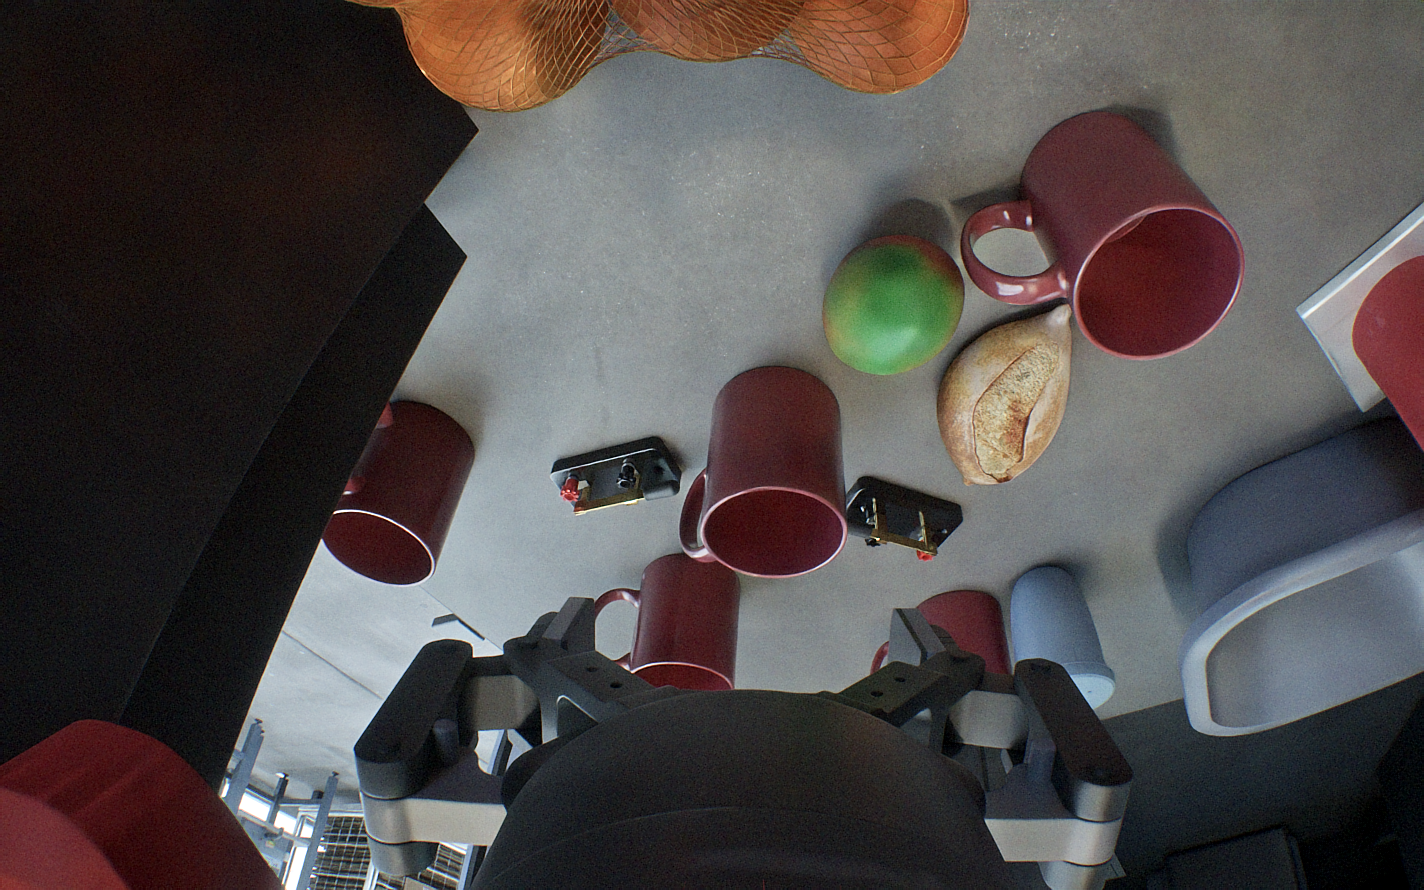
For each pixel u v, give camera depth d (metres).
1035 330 0.407
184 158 0.172
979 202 0.378
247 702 0.184
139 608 0.135
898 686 0.146
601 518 0.578
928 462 0.515
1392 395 0.358
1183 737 0.838
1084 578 0.601
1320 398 0.446
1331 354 0.407
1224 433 0.477
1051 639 0.530
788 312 0.437
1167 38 0.303
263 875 0.057
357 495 0.443
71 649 0.118
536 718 0.171
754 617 0.662
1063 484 0.522
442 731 0.130
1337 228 0.357
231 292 0.180
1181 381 0.448
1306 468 0.465
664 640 0.547
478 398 0.498
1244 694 0.565
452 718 0.147
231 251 0.182
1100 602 0.625
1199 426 0.474
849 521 0.515
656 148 0.370
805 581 0.619
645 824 0.069
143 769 0.053
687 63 0.338
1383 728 0.861
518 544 0.609
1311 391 0.443
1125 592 0.613
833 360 0.459
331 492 0.236
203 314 0.170
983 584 0.611
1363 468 0.432
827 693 0.137
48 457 0.124
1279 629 0.579
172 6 0.173
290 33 0.219
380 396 0.270
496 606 0.680
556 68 0.248
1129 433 0.483
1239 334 0.418
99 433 0.136
